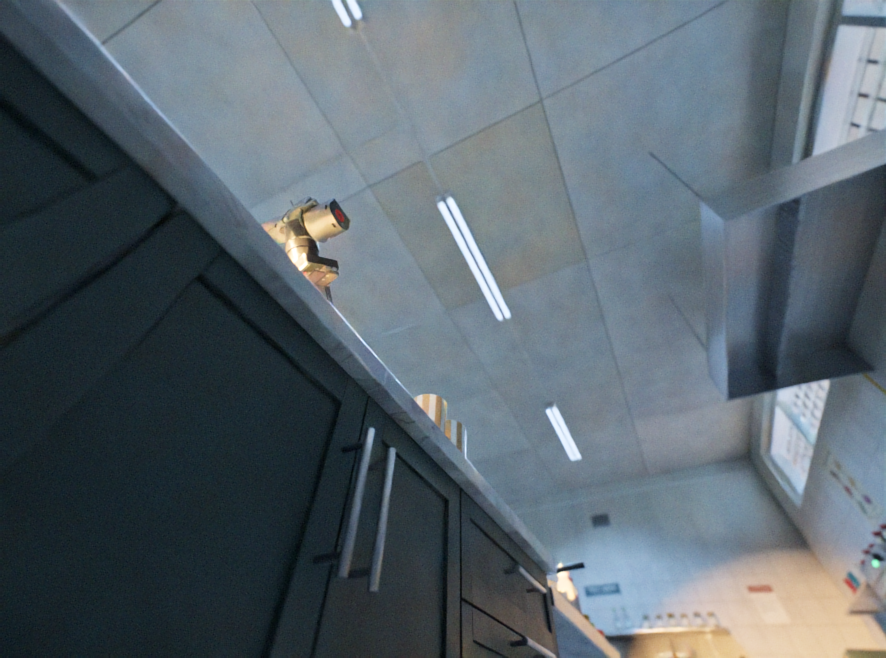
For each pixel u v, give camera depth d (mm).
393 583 520
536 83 2221
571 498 5541
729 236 1924
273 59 2153
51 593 240
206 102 2298
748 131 2391
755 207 1627
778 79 2220
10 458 236
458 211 2694
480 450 4877
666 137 2407
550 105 2290
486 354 3710
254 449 389
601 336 3545
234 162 2521
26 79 313
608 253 2960
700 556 4503
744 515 4590
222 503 343
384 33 2071
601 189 2626
